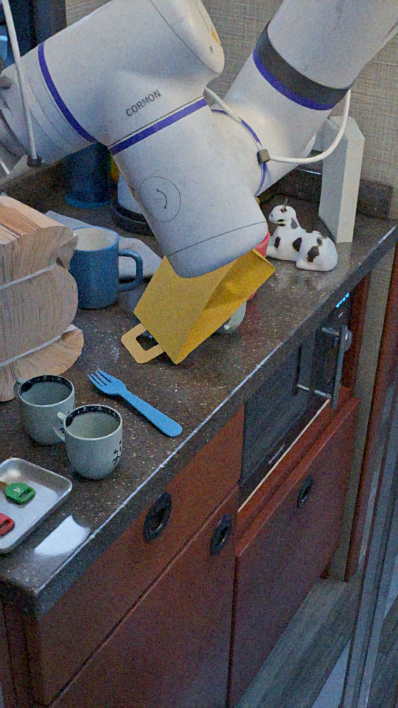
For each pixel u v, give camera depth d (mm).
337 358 1583
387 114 1536
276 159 872
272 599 1682
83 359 1206
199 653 1407
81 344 1185
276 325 1293
